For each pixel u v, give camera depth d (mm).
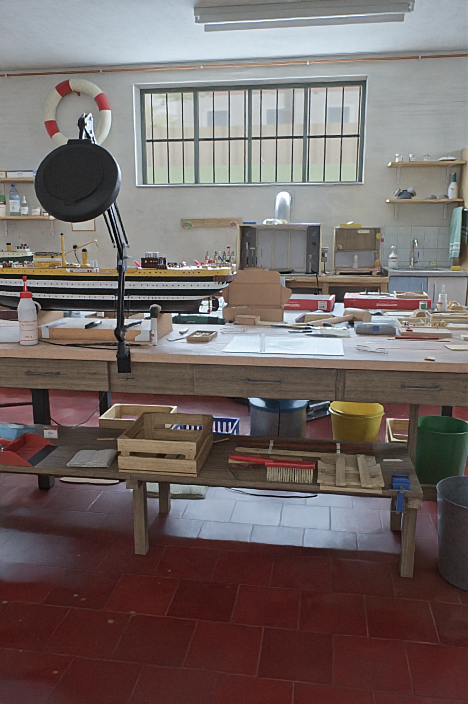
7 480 2724
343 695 1466
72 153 1322
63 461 2072
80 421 3560
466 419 3590
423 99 4285
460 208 4036
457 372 1633
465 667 1559
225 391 1801
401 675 1532
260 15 3302
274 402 2917
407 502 1850
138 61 4464
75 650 1624
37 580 1948
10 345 1879
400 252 4519
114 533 2248
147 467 1961
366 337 2012
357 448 2178
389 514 2396
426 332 2028
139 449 1952
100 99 4540
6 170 4876
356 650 1623
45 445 2213
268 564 2040
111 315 2607
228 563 2046
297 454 2122
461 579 1883
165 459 1945
